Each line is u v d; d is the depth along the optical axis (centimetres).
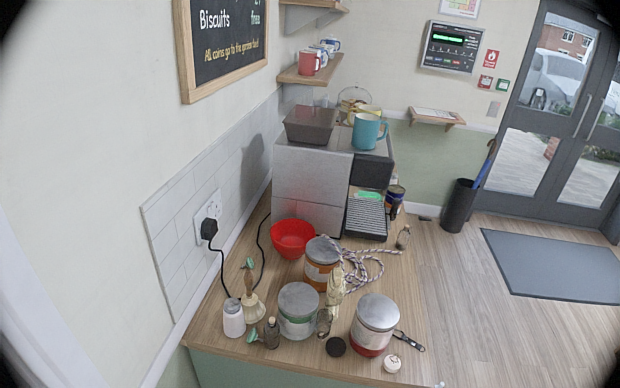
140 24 42.4
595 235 286.2
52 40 28.6
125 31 39.7
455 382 154.1
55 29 28.6
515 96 221.4
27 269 28.7
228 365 75.2
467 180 261.2
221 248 91.9
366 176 93.2
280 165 95.9
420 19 207.4
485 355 168.6
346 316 82.3
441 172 267.1
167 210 58.6
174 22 50.4
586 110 232.7
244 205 108.3
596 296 210.6
